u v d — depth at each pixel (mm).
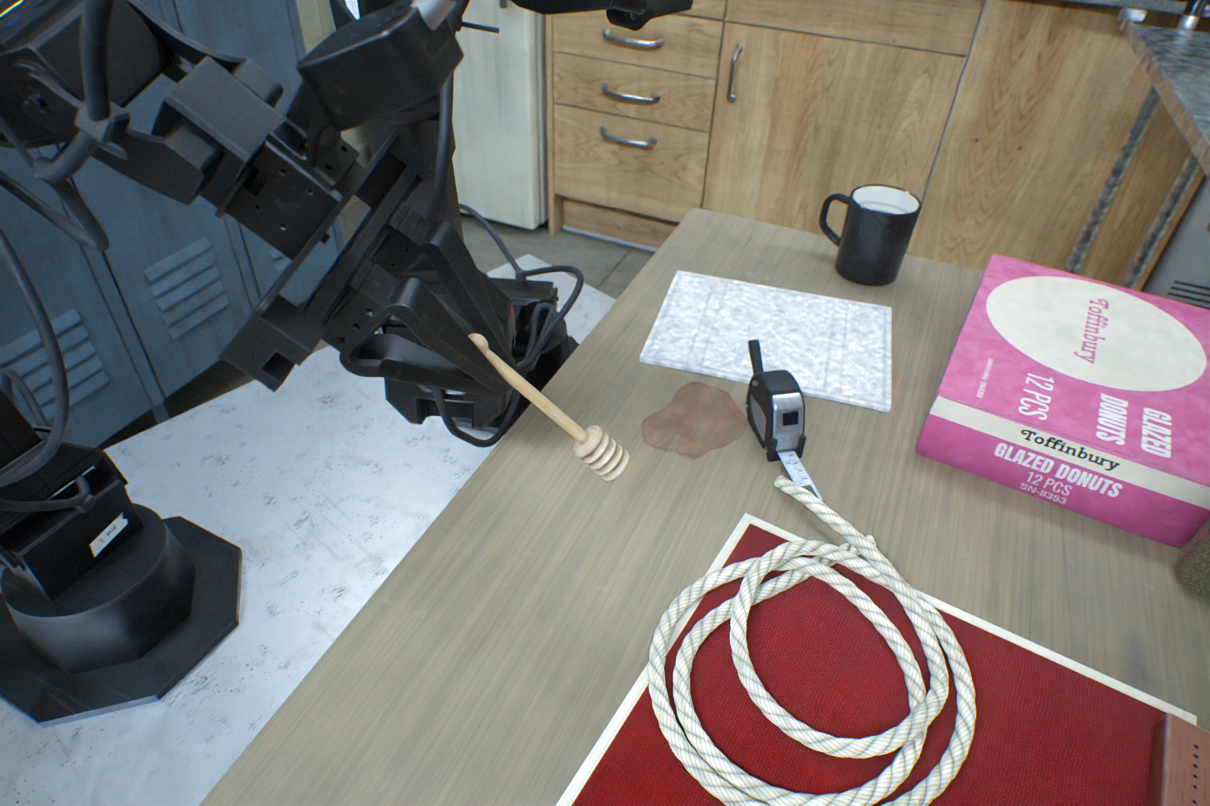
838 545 625
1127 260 1900
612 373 788
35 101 286
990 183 1927
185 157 287
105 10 229
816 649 548
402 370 358
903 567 610
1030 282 820
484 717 504
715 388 775
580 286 755
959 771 484
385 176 389
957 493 674
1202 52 1206
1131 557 626
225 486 833
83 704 632
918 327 872
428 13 270
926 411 759
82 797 586
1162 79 1036
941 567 611
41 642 632
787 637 554
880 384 782
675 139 2199
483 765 480
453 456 881
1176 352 729
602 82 2191
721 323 857
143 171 303
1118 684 535
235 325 1762
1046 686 532
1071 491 652
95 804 582
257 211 324
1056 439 634
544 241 2542
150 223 1492
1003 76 1784
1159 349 732
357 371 356
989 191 1938
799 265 970
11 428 586
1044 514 659
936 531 640
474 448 892
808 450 710
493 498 651
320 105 280
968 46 1778
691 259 973
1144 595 597
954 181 1958
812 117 2011
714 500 658
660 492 663
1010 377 690
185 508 808
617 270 2415
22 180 1258
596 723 503
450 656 537
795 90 1989
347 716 501
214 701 647
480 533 622
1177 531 625
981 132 1869
